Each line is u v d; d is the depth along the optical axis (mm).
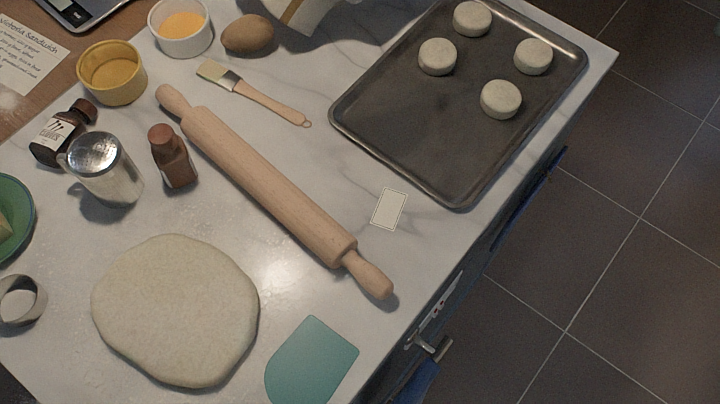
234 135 807
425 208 807
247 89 882
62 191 821
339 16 952
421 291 757
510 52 917
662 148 1910
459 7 927
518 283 1721
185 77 903
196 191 820
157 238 767
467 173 828
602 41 2098
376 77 897
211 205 811
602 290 1711
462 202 795
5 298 757
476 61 910
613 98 1994
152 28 894
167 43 882
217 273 746
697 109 1973
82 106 841
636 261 1748
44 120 871
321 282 763
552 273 1733
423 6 960
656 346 1641
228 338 711
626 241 1775
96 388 709
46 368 719
